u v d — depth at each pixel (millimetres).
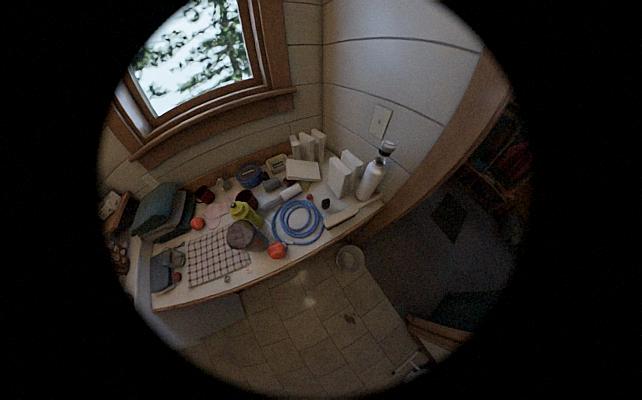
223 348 508
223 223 491
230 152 587
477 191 1398
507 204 929
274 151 710
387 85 298
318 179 610
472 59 87
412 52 184
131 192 329
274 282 996
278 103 526
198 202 530
